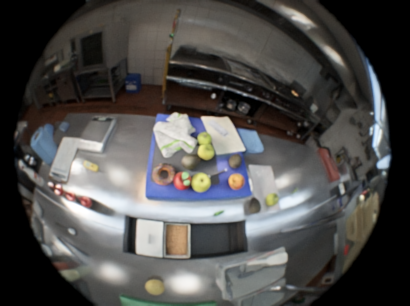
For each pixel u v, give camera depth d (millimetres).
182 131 663
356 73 647
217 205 594
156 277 322
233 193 597
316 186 857
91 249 284
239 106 2196
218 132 802
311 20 475
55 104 1440
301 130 2697
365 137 1052
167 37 1631
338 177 1036
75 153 500
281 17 941
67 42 746
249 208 584
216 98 1853
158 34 1547
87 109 1656
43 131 292
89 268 208
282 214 633
